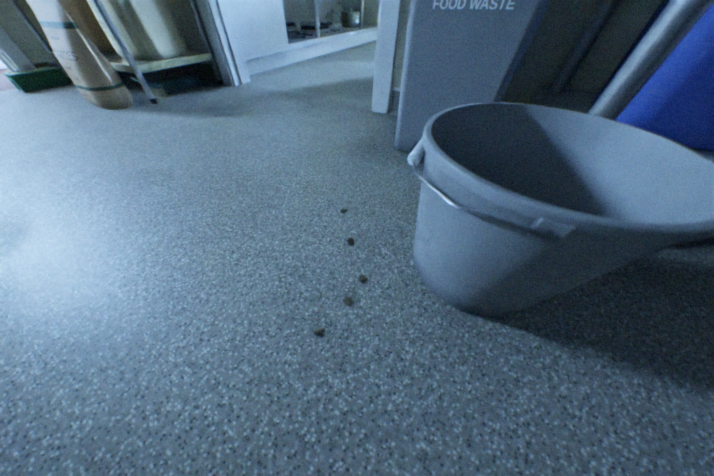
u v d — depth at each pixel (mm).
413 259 442
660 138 265
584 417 277
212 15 1141
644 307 375
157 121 968
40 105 1127
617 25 584
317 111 1043
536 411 281
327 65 1772
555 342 338
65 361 324
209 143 815
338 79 1459
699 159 233
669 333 346
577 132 332
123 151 776
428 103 626
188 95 1231
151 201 581
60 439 266
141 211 554
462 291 329
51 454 257
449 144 377
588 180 332
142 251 465
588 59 643
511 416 278
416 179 645
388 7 774
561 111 334
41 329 355
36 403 290
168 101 1160
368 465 250
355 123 939
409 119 680
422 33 534
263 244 477
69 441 265
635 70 316
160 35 1086
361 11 2392
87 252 464
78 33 884
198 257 453
